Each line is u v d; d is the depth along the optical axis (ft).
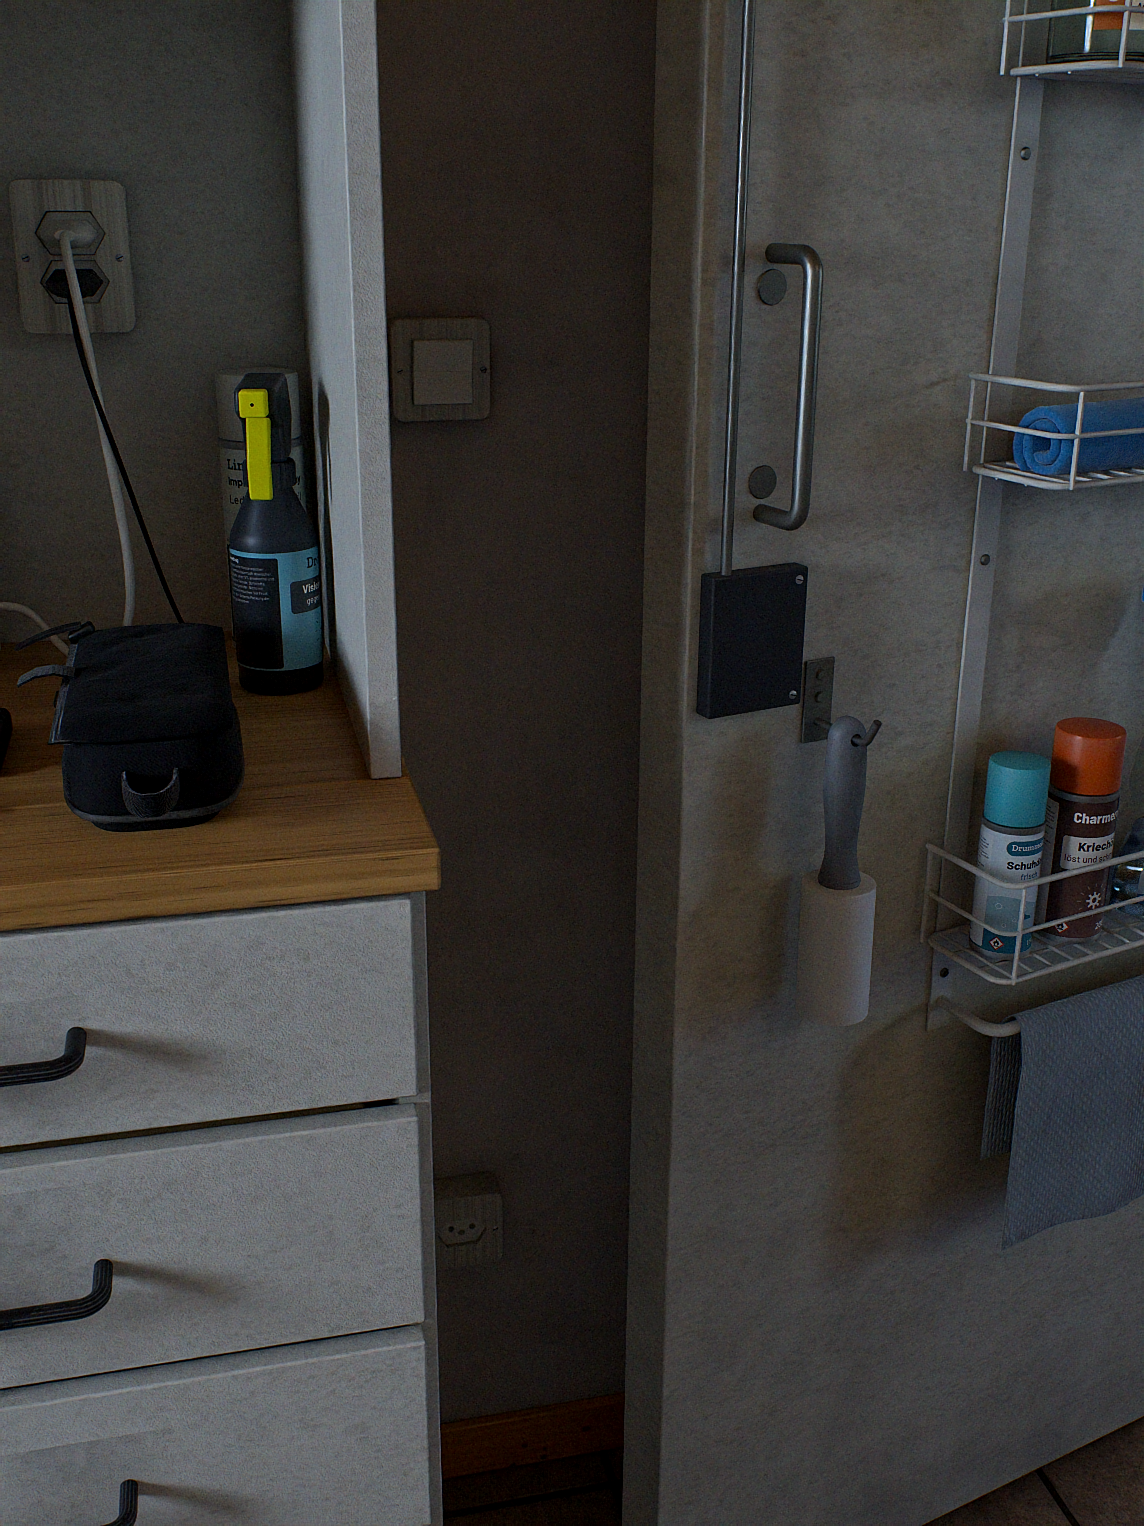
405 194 3.657
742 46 2.908
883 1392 4.444
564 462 3.964
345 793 2.822
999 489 3.589
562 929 4.417
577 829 4.322
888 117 3.150
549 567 4.048
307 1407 2.915
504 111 3.648
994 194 3.338
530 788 4.246
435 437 3.864
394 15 3.523
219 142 3.489
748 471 3.249
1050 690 3.892
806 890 3.536
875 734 3.363
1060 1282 4.704
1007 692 3.820
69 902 2.467
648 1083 3.771
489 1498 4.869
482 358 3.756
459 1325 4.796
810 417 3.091
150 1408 2.832
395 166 3.631
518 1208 4.702
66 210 3.359
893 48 3.107
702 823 3.479
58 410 3.597
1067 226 3.463
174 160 3.479
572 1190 4.727
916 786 3.768
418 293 3.739
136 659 2.909
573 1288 4.853
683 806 3.438
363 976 2.642
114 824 2.626
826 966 3.547
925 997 4.016
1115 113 3.431
